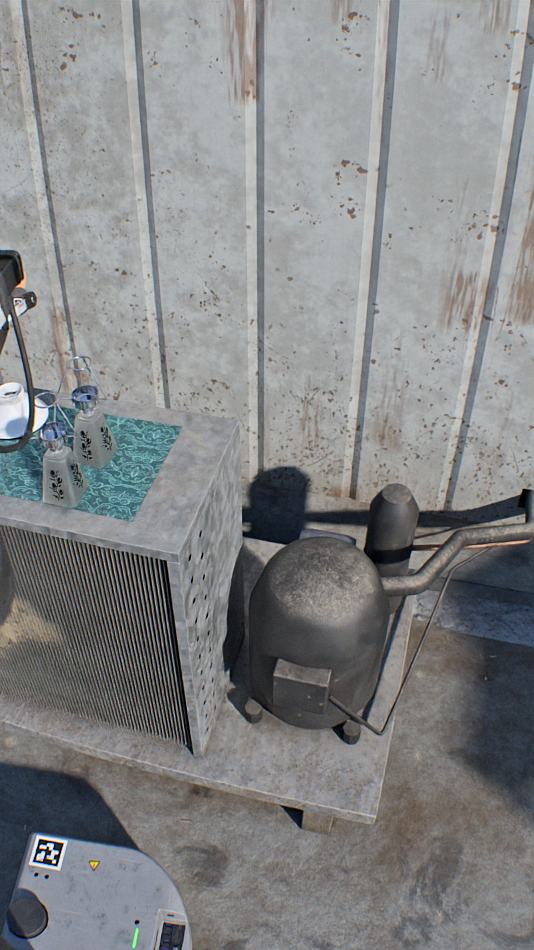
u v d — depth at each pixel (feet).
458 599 6.363
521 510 5.849
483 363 5.118
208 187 4.805
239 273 5.164
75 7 4.199
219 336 5.542
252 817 4.980
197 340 5.614
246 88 4.321
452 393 5.340
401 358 5.267
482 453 5.602
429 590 6.454
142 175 4.884
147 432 4.174
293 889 4.596
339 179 4.552
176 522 3.676
